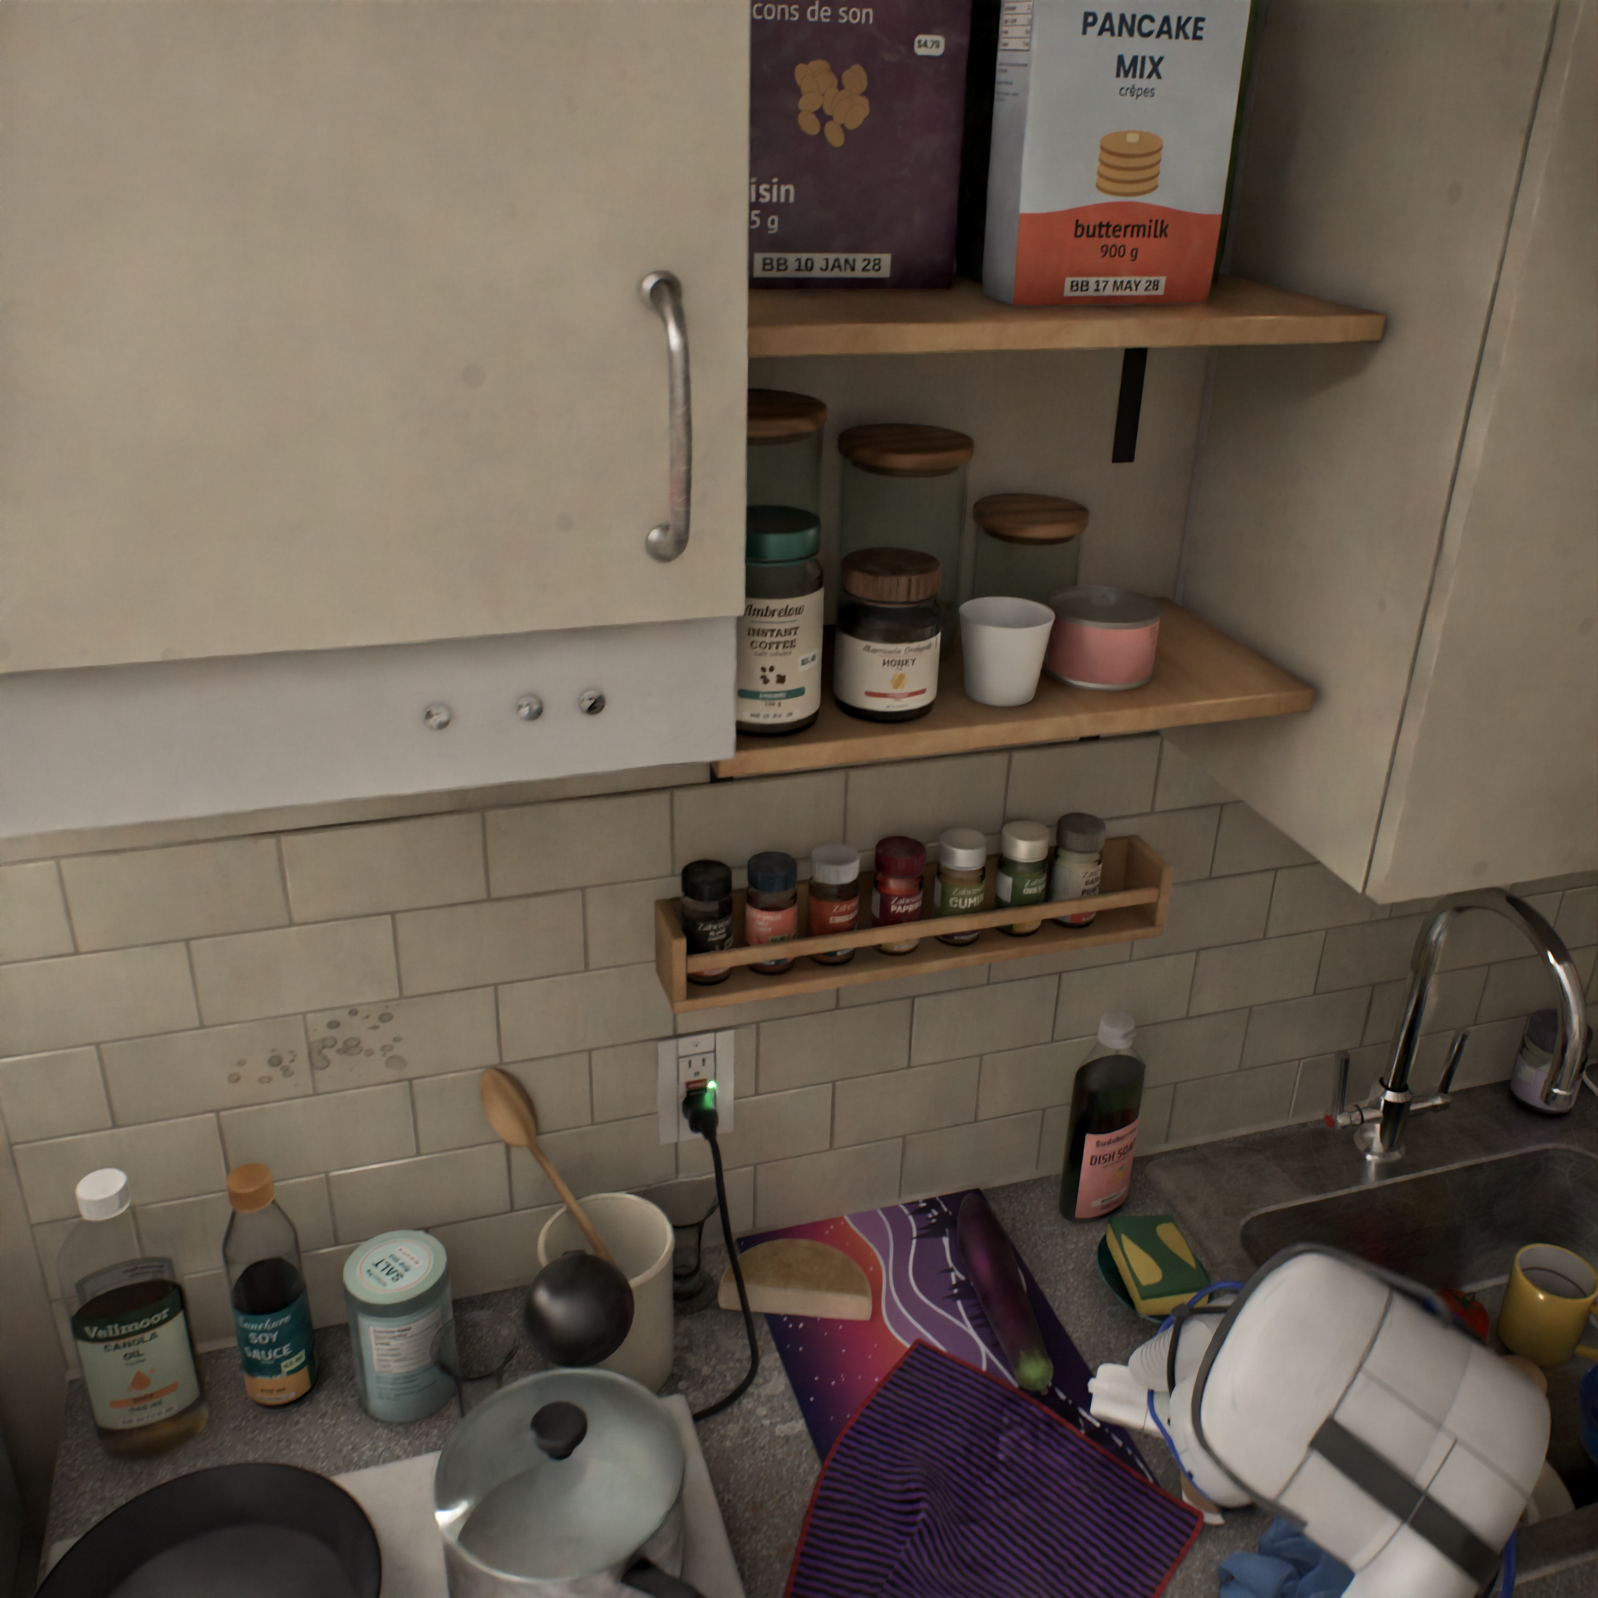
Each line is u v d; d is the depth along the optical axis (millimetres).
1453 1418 504
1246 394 1163
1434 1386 511
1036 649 1038
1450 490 965
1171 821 1394
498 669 811
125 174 642
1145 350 1184
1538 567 990
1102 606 1111
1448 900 1430
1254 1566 1104
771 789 1241
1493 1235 1628
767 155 955
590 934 1245
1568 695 1049
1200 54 930
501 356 723
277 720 784
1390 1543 503
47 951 1102
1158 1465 1220
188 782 783
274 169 659
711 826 1238
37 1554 1342
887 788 1278
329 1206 1278
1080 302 975
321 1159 1254
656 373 751
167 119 639
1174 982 1483
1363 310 1003
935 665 1022
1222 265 1179
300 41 642
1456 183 929
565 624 791
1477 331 925
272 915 1147
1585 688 1051
